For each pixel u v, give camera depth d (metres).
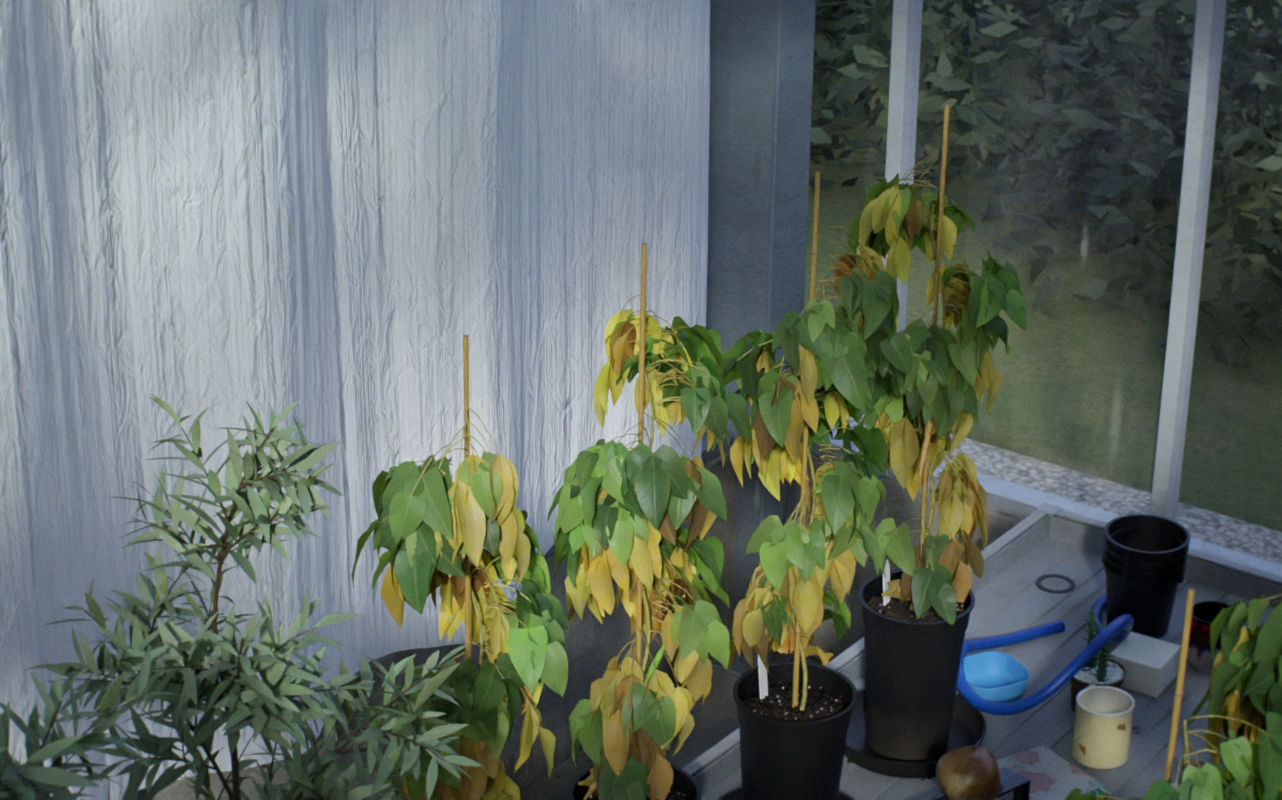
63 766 2.084
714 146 5.301
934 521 5.365
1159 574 4.131
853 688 3.597
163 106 3.741
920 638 3.771
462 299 4.335
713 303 5.429
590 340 4.753
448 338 4.348
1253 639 2.780
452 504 2.815
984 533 3.759
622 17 4.550
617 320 3.175
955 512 3.734
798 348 3.280
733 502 5.554
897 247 3.569
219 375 3.937
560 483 4.803
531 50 4.404
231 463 2.537
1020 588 4.349
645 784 3.266
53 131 3.591
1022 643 4.188
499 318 4.385
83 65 3.643
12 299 3.508
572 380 4.747
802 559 3.392
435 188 4.237
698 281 4.891
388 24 4.103
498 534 2.830
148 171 3.770
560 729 5.245
